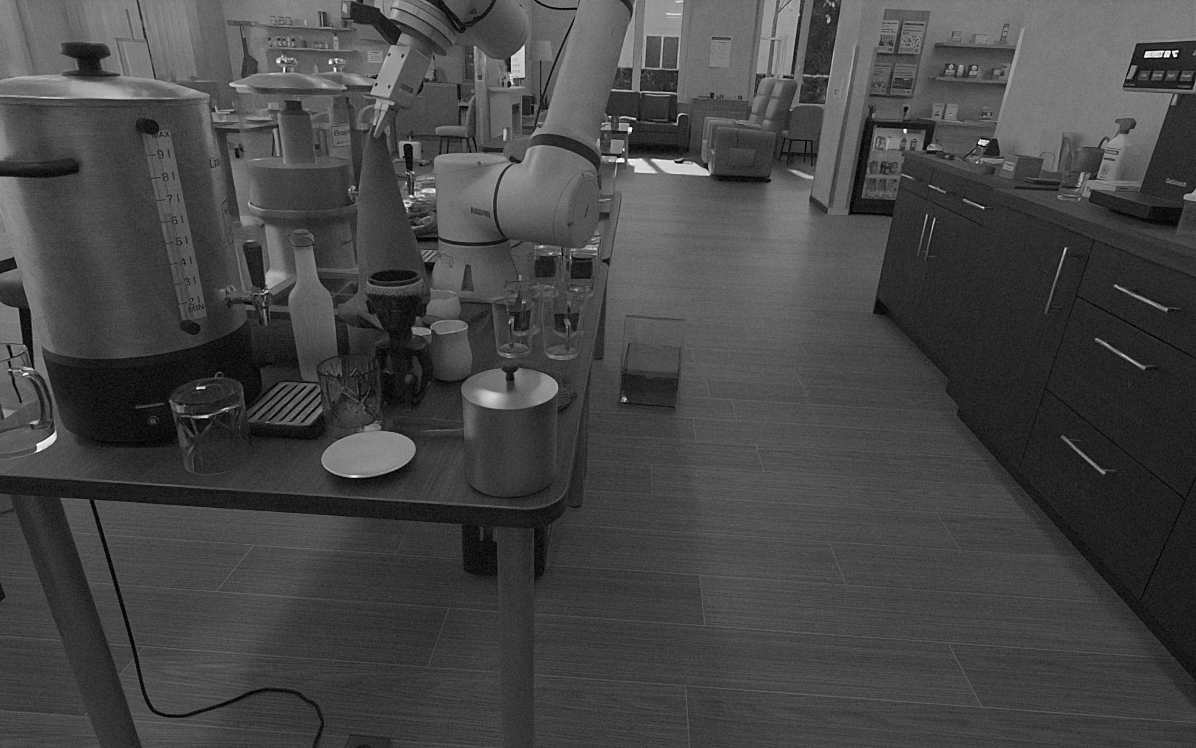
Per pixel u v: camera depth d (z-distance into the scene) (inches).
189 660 60.21
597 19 57.11
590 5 57.49
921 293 131.74
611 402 110.04
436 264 60.88
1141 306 68.52
